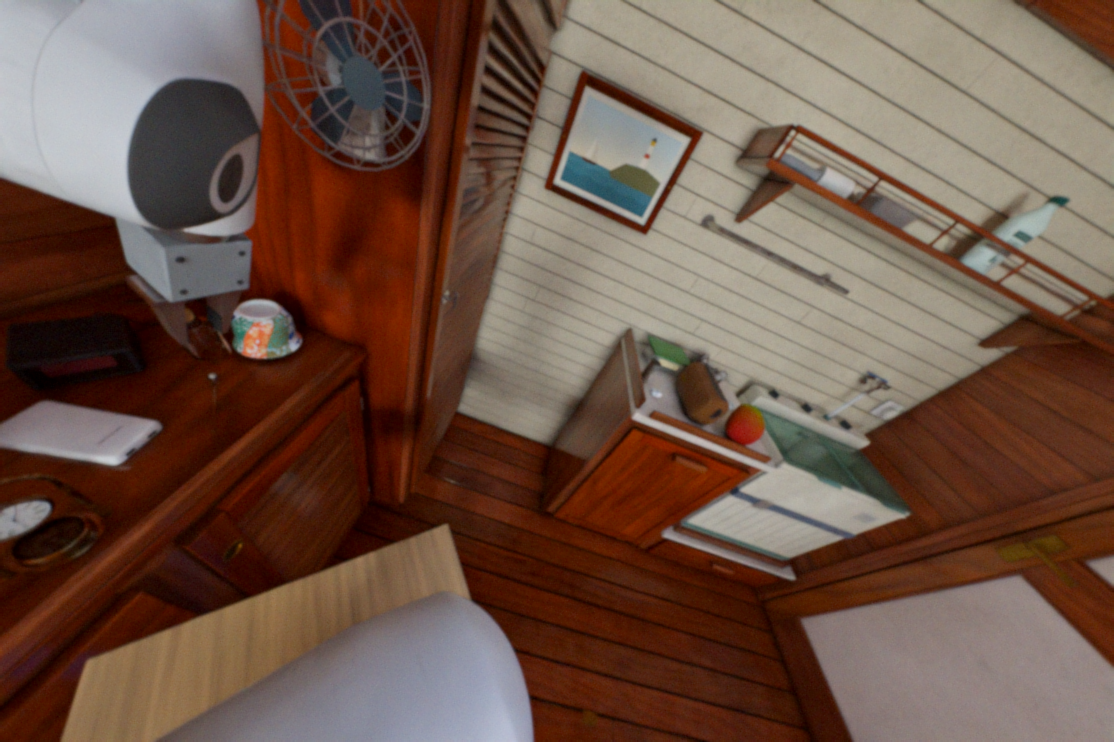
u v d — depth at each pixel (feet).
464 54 1.276
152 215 0.503
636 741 3.219
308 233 1.749
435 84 1.236
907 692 3.217
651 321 3.921
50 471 1.163
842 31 2.184
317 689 0.332
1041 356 3.164
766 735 3.661
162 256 0.801
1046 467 2.895
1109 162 2.349
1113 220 2.557
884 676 3.419
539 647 3.538
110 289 1.846
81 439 1.231
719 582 5.013
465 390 5.316
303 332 2.160
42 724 0.970
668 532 4.365
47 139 0.394
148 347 1.670
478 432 5.540
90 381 1.442
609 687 3.487
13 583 0.943
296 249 1.828
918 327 3.397
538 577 4.104
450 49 1.165
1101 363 2.809
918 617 3.346
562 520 4.873
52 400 1.331
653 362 3.306
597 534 4.887
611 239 3.380
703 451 3.165
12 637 0.823
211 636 1.061
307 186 1.579
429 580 1.423
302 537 2.363
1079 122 2.249
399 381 2.429
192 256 0.857
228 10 0.533
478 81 1.359
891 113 2.399
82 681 0.902
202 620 1.080
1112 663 2.298
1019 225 2.424
